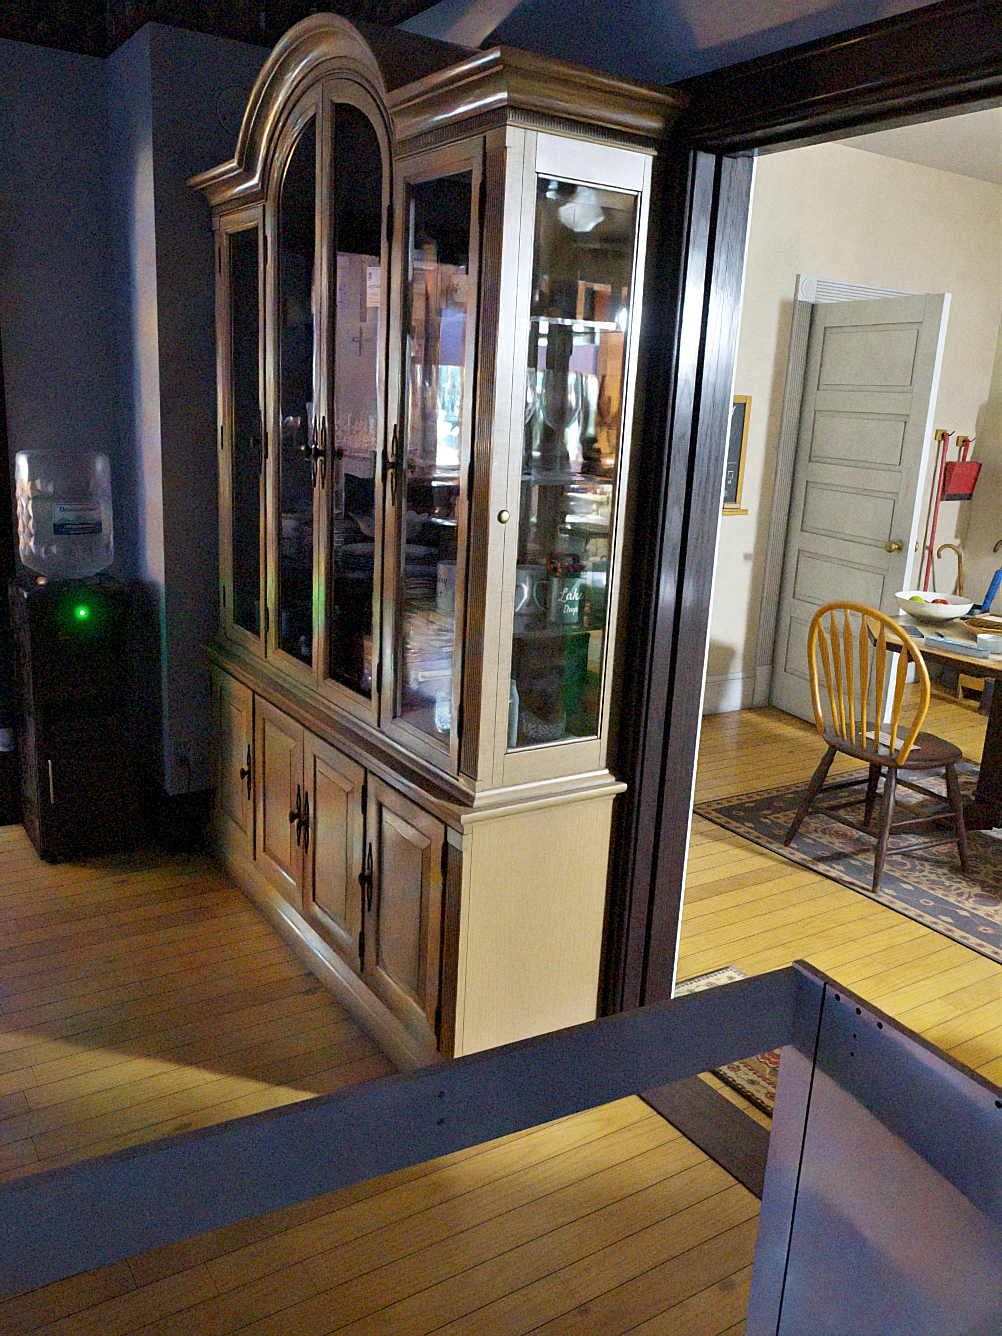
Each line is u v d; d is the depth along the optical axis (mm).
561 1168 2213
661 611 2268
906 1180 1196
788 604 5536
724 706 5566
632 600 2296
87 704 3496
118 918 3139
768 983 1294
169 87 3061
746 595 5489
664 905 2470
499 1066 1121
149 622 3569
